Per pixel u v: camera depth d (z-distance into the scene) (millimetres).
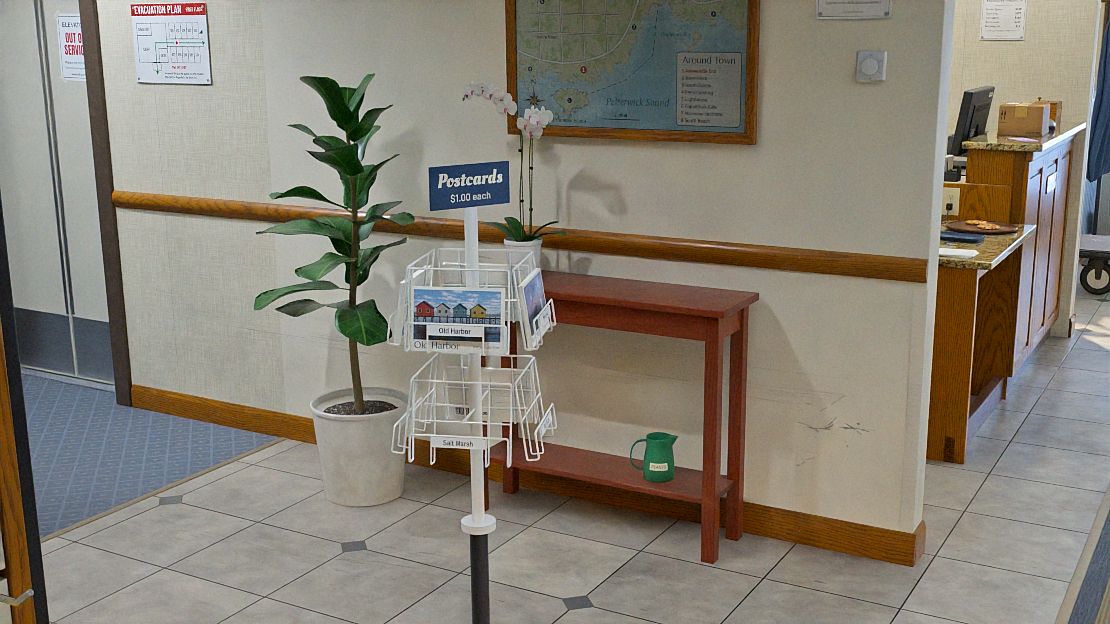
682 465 4037
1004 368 5282
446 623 3378
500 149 4135
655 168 3866
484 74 4106
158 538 3953
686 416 3992
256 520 4089
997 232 4866
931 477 4419
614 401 4116
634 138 3844
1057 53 6076
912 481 3656
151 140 4945
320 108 4482
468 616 3417
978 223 5006
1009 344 5251
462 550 3843
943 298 4452
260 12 4529
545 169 4065
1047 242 5748
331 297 4642
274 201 4685
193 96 4782
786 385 3796
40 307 5766
